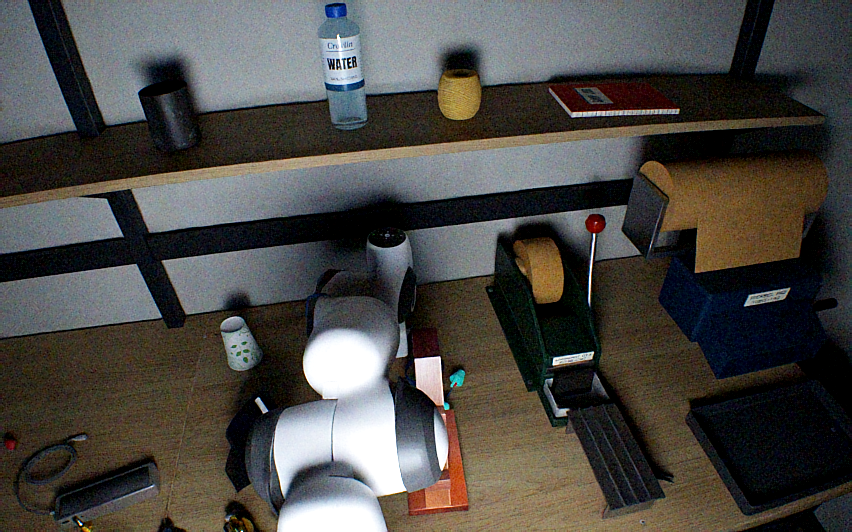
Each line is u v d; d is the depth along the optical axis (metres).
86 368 1.120
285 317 1.246
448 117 0.889
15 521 0.816
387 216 1.146
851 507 1.378
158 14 0.843
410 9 0.919
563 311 1.151
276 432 0.508
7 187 0.752
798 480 0.846
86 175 0.767
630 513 0.829
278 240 1.136
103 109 0.925
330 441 0.489
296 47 0.926
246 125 0.898
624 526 0.812
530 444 0.946
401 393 0.521
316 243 1.208
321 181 1.108
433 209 1.156
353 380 0.539
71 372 1.110
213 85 0.940
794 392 1.000
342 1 0.890
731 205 0.917
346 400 0.525
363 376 0.542
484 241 1.293
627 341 1.149
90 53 0.857
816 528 1.523
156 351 1.162
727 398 1.008
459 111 0.867
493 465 0.914
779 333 0.917
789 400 0.989
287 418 0.519
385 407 0.509
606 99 0.919
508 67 1.021
